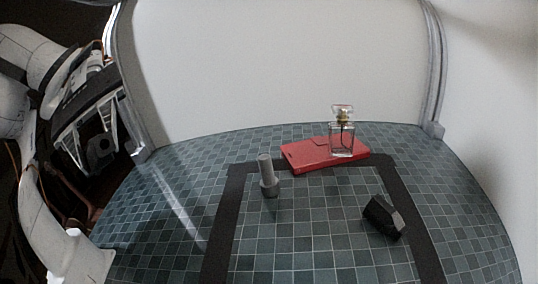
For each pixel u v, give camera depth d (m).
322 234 0.260
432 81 0.316
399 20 0.226
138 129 0.438
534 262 0.106
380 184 0.307
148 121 0.455
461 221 0.241
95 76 0.108
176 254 0.266
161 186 0.383
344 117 0.280
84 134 2.277
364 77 0.373
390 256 0.227
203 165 0.406
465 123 0.286
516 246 0.177
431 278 0.200
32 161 0.082
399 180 0.309
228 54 0.341
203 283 0.234
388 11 0.214
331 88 0.405
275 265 0.240
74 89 0.083
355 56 0.335
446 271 0.201
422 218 0.255
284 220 0.282
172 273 0.247
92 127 2.419
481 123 0.231
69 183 0.667
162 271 0.251
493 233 0.215
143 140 0.465
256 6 0.248
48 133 1.204
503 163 0.196
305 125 0.468
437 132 0.380
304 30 0.298
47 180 1.434
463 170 0.315
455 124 0.323
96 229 0.333
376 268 0.220
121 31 0.186
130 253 0.278
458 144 0.332
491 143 0.219
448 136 0.364
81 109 0.107
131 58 0.291
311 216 0.281
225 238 0.274
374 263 0.225
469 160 0.305
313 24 0.284
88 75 0.097
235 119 0.475
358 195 0.297
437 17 0.126
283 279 0.228
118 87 0.133
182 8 0.215
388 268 0.218
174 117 0.457
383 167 0.334
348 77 0.378
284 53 0.344
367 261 0.228
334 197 0.299
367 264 0.225
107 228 0.328
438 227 0.242
